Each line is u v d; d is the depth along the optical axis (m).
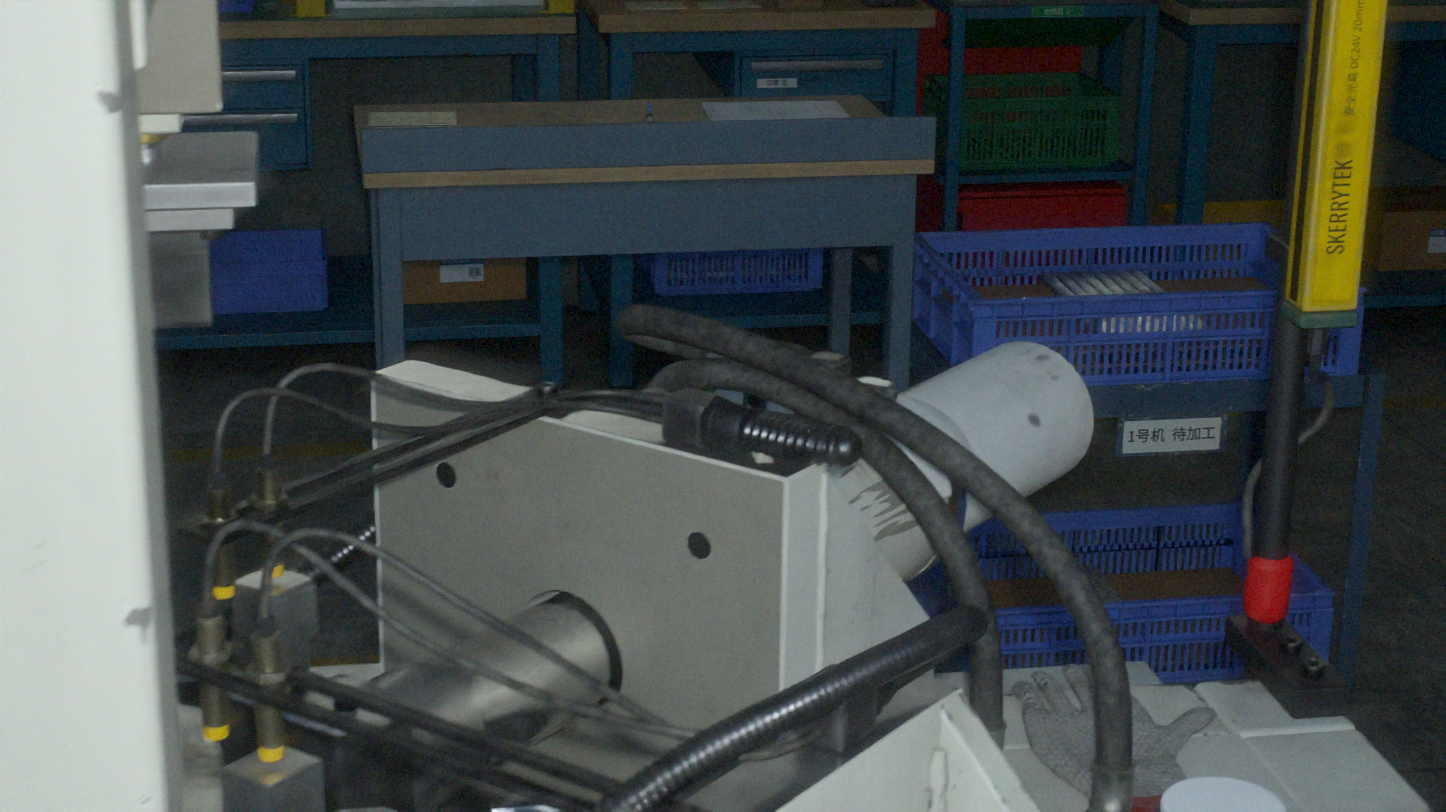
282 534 1.028
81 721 0.664
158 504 0.700
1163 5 5.642
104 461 0.642
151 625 0.663
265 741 1.046
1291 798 1.599
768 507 1.309
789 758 0.987
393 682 1.295
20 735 0.663
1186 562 4.163
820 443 1.296
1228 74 6.304
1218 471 5.113
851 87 5.458
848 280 3.925
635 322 1.652
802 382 1.557
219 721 1.065
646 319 1.644
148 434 0.671
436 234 3.386
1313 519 4.857
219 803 1.466
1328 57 1.608
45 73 0.608
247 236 5.775
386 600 1.501
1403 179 6.481
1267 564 1.776
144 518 0.653
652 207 3.426
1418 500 4.967
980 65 5.955
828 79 5.444
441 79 5.961
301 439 5.223
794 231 3.473
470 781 1.314
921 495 1.525
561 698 0.985
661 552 1.361
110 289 0.628
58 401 0.635
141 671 0.663
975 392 1.735
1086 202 5.684
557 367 5.537
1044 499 4.942
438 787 1.285
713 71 5.684
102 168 0.618
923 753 1.037
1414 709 4.038
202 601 1.049
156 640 0.668
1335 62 1.609
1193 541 4.152
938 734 1.045
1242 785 1.213
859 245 3.496
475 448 1.424
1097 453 5.209
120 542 0.650
